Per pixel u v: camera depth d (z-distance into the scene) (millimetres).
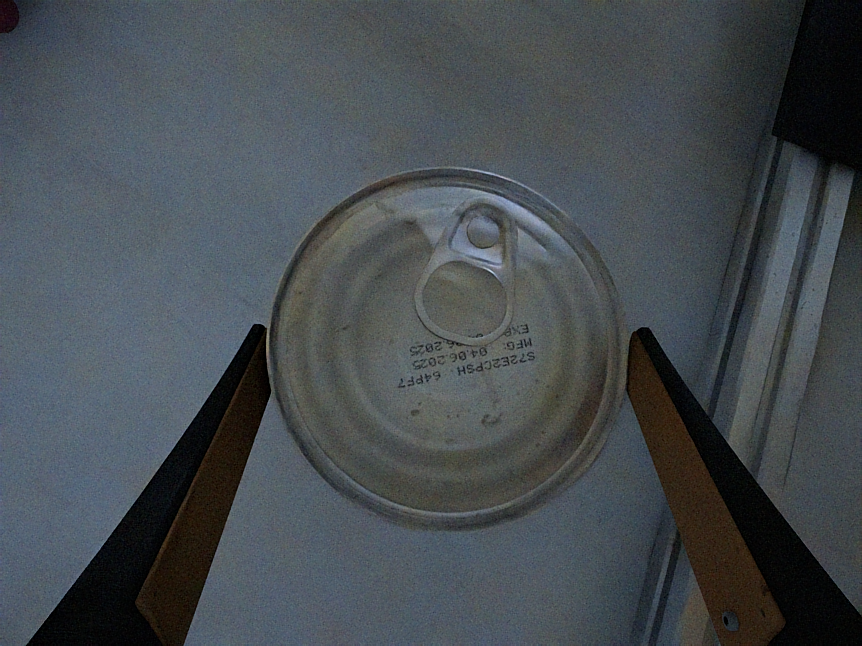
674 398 111
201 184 241
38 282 227
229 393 114
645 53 275
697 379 253
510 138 260
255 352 127
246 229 240
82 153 237
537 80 266
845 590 247
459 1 268
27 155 234
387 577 226
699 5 283
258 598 219
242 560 221
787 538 83
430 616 226
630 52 274
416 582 227
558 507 238
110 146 238
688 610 208
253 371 124
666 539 232
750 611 81
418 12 264
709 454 98
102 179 236
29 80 239
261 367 129
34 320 225
